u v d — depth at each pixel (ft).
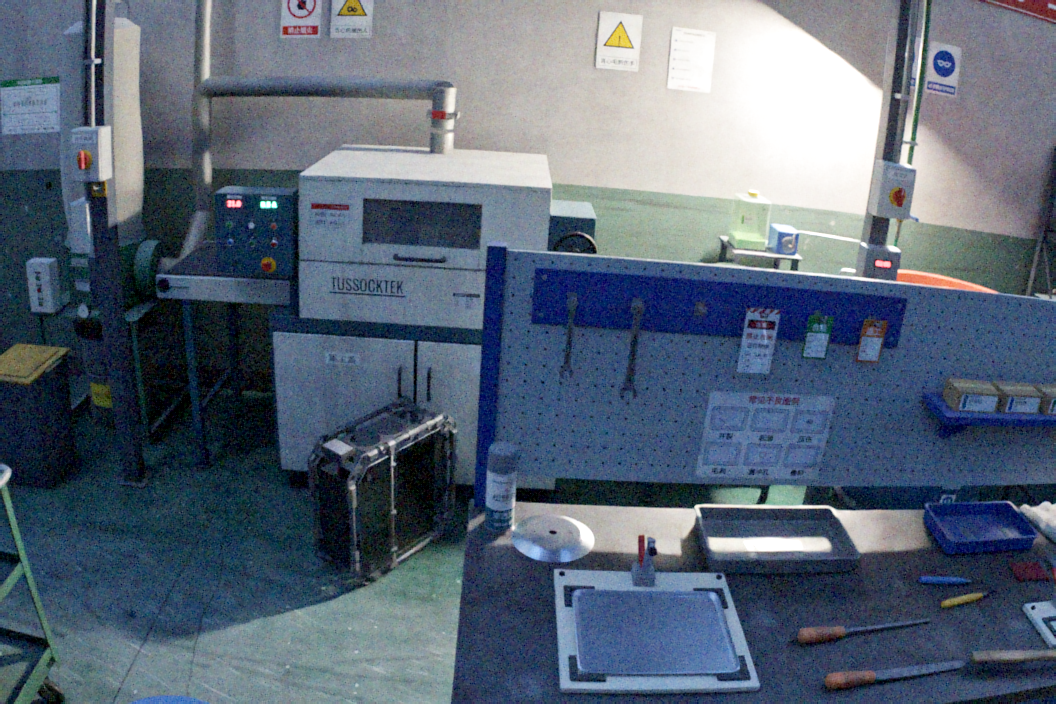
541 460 5.956
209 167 11.779
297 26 11.503
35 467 9.892
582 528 5.858
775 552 5.703
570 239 9.735
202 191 11.814
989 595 5.172
